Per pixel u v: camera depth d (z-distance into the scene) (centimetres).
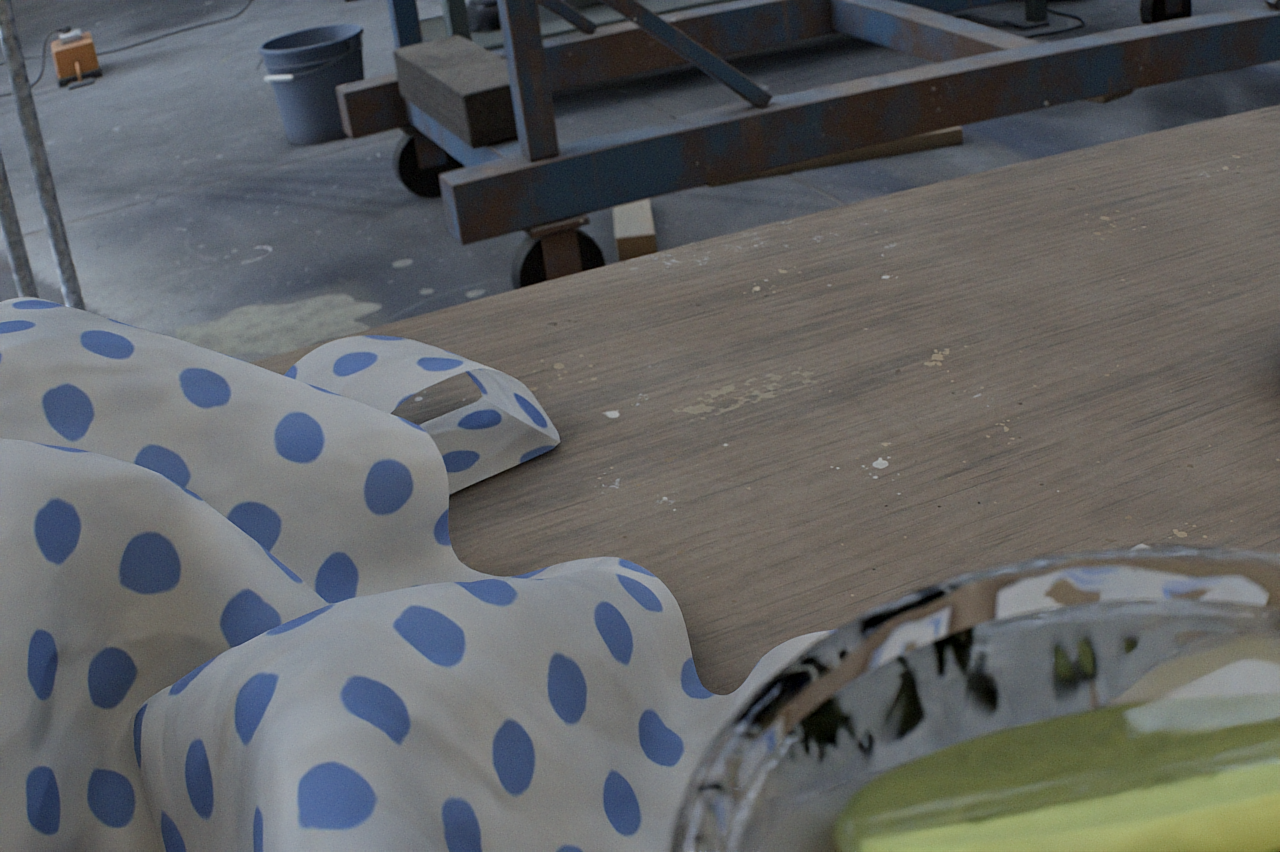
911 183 294.6
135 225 340.9
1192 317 50.6
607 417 49.4
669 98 372.7
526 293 60.0
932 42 302.7
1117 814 9.5
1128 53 274.4
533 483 46.1
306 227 319.1
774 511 42.9
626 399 50.4
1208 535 38.7
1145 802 9.9
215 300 287.0
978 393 47.6
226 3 617.5
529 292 60.1
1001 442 44.6
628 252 274.6
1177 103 325.8
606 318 56.7
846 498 43.0
